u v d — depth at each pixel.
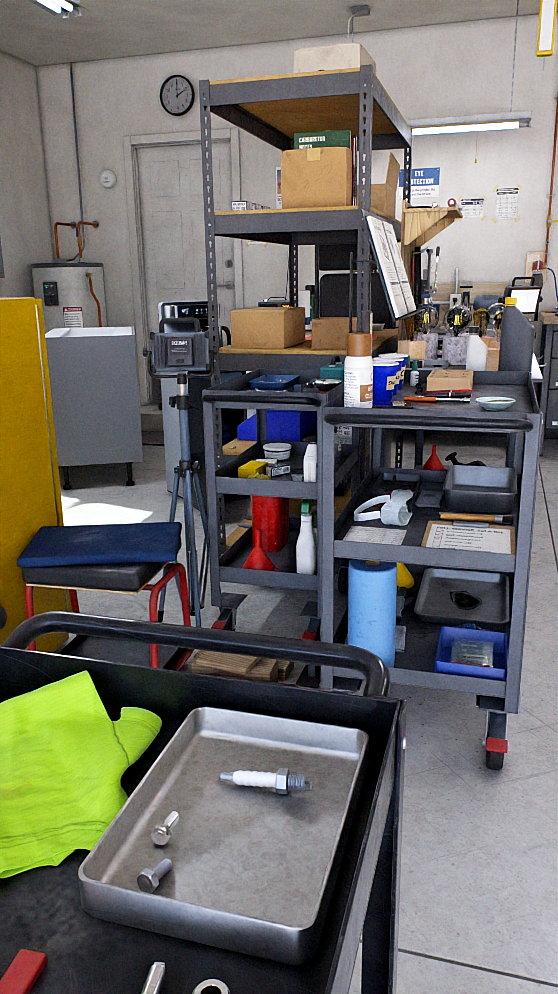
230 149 5.590
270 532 2.682
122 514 3.899
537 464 1.621
